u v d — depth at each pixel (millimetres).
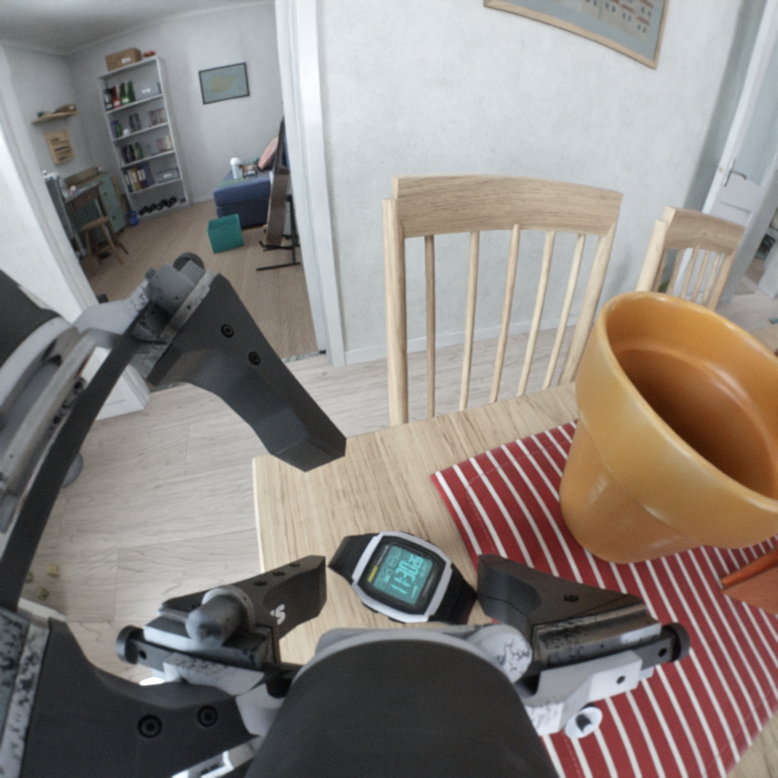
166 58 2322
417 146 873
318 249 1023
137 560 805
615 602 85
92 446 1085
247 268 2111
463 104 799
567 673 64
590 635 73
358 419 1218
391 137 835
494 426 258
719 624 133
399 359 492
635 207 1210
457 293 1327
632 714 109
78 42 1660
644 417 98
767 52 509
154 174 3266
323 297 1171
